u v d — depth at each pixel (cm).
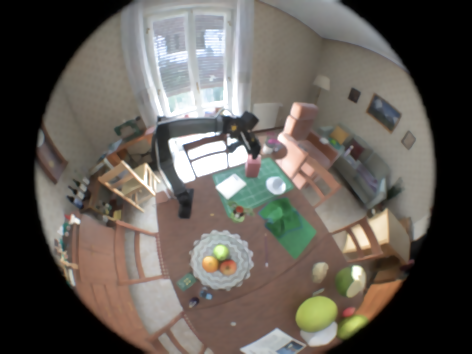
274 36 85.9
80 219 30.6
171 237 44.5
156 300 50.6
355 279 14.4
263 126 227.5
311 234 45.1
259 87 162.0
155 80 94.1
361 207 119.6
